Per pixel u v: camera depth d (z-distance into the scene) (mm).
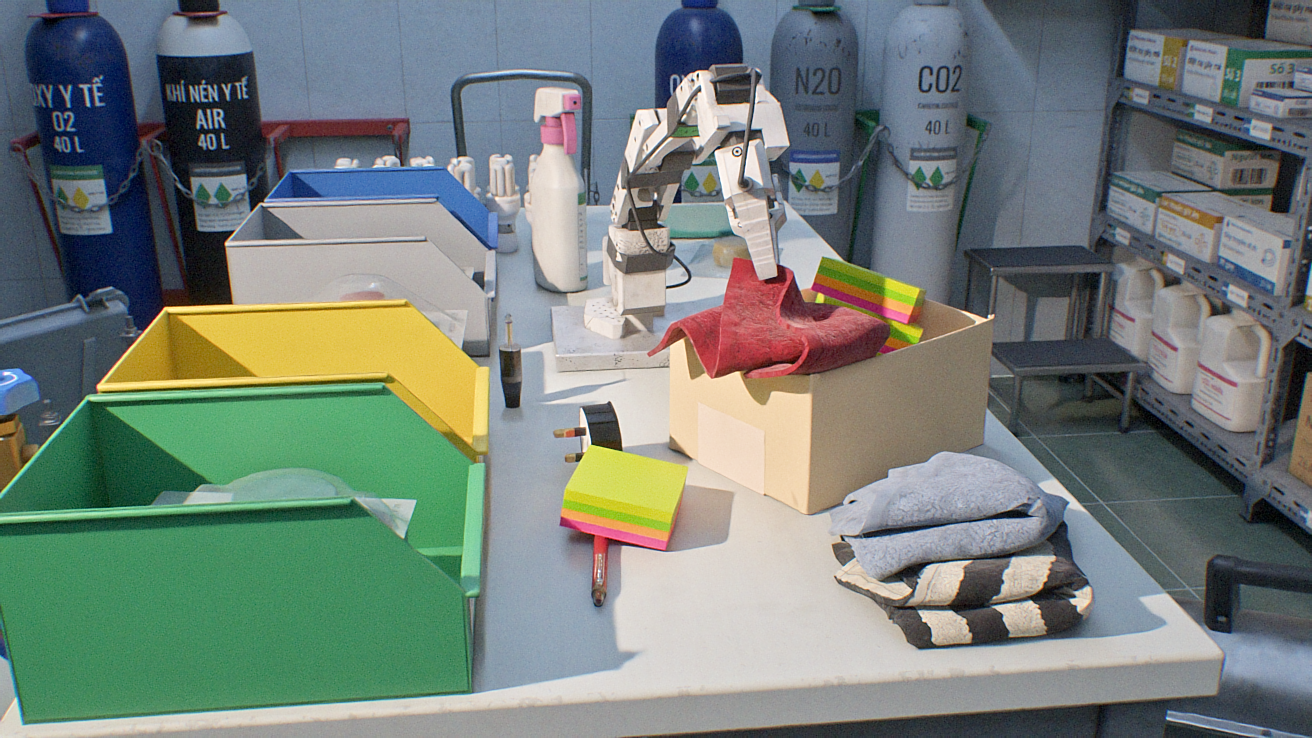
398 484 812
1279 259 2677
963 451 990
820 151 3126
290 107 3202
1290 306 2620
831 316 912
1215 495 2939
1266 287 2728
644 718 687
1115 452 3177
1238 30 3421
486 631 741
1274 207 3426
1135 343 3391
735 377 907
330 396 786
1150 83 3198
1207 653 719
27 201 3210
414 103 3235
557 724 682
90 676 650
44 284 3289
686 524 872
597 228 1712
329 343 967
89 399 766
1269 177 3210
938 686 703
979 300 3616
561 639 733
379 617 657
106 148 2945
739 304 887
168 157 3211
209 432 785
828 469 883
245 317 952
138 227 3056
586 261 1413
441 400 995
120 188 2969
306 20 3132
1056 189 3523
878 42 3318
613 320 1211
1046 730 745
